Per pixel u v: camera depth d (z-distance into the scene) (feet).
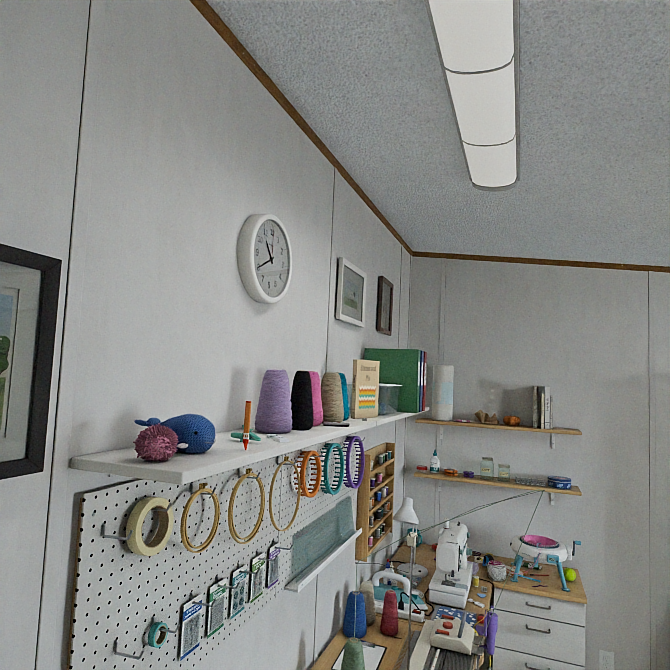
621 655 9.242
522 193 6.888
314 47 4.290
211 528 3.984
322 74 4.688
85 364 2.893
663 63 3.834
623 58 3.845
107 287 3.038
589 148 5.340
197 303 3.883
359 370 6.122
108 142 3.030
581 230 8.100
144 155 3.319
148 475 2.589
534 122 4.985
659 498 9.234
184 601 3.674
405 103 4.989
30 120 2.550
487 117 4.694
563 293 10.120
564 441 9.886
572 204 7.051
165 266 3.529
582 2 3.362
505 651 8.653
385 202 8.154
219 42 4.113
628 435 9.498
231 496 4.053
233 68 4.316
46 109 2.634
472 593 8.261
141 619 3.256
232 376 4.369
